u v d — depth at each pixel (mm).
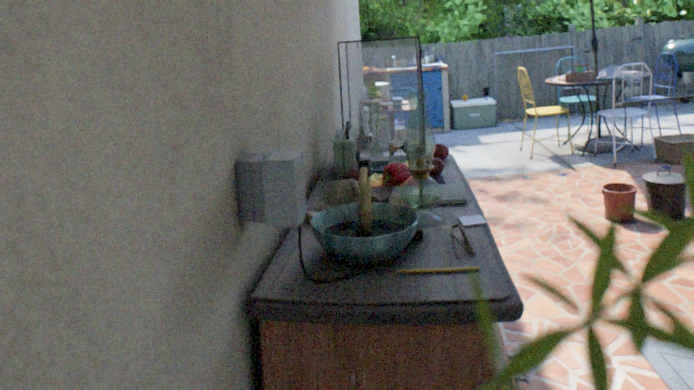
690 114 5116
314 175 1673
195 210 694
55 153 412
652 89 6041
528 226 2788
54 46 430
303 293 823
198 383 614
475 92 6704
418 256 936
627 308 208
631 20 8192
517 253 2436
